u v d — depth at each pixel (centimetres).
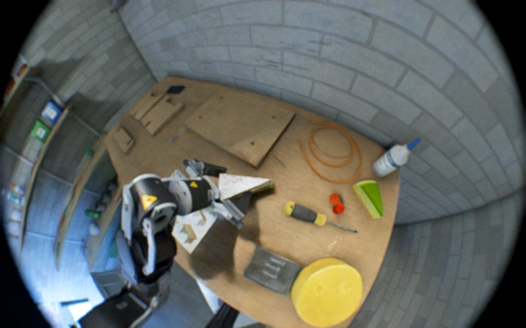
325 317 15.6
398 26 11.5
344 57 25.4
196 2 25.1
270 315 19.9
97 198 73.1
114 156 44.6
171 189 18.0
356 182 32.9
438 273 19.8
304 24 23.2
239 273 25.3
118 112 73.5
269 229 29.8
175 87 60.2
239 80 52.6
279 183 34.7
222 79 56.8
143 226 11.3
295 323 18.3
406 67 16.9
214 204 21.0
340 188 32.7
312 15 20.3
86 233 60.3
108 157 77.7
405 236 57.4
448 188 25.1
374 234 26.0
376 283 55.8
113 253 79.7
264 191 34.0
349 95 33.4
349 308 15.7
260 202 32.8
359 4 12.8
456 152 17.2
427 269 27.5
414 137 27.4
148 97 60.2
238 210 22.3
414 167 34.0
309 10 19.5
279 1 20.1
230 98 48.9
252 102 46.7
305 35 25.8
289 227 29.6
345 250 25.6
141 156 42.5
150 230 10.0
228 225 30.7
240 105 46.4
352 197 31.2
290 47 30.8
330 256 25.5
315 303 17.6
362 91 29.8
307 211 28.3
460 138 14.3
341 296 17.5
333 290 18.5
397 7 8.4
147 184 12.7
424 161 29.2
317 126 42.2
